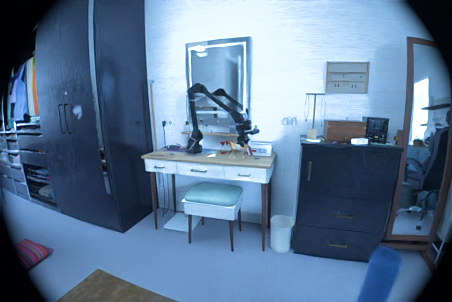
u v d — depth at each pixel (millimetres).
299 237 1503
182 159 1609
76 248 1602
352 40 1449
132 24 1752
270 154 1653
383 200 1262
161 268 1450
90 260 1479
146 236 1830
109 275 831
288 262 1507
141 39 1891
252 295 1227
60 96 1682
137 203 2028
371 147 1206
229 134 1814
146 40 1959
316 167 1349
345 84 1531
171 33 1866
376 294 321
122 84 1736
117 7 1558
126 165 1860
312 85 1619
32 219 1975
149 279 1341
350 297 1157
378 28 1367
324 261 1496
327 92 1597
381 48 1397
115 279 812
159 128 2149
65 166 1874
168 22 1848
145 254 1592
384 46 1387
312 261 1504
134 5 1735
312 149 1331
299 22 1531
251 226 1995
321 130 1678
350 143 1305
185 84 1945
